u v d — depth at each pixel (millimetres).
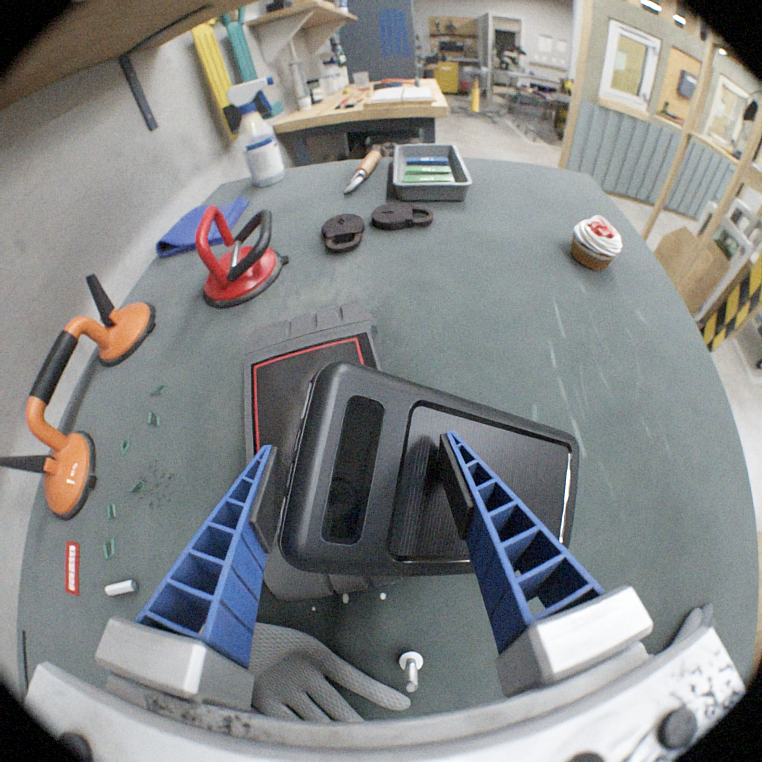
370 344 241
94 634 148
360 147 1477
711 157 1214
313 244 387
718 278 884
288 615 173
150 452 250
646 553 157
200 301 358
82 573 182
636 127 1378
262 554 74
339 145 1538
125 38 158
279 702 129
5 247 178
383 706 127
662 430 204
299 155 932
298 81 767
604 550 167
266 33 540
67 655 126
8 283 195
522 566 66
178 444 252
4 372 204
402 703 126
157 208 451
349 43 1080
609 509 182
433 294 313
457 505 81
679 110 1834
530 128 3174
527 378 250
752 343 1086
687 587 129
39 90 120
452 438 96
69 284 300
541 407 235
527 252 339
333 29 791
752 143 313
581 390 237
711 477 170
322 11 519
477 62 4264
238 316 330
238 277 320
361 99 841
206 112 494
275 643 139
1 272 181
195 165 522
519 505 67
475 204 408
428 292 315
